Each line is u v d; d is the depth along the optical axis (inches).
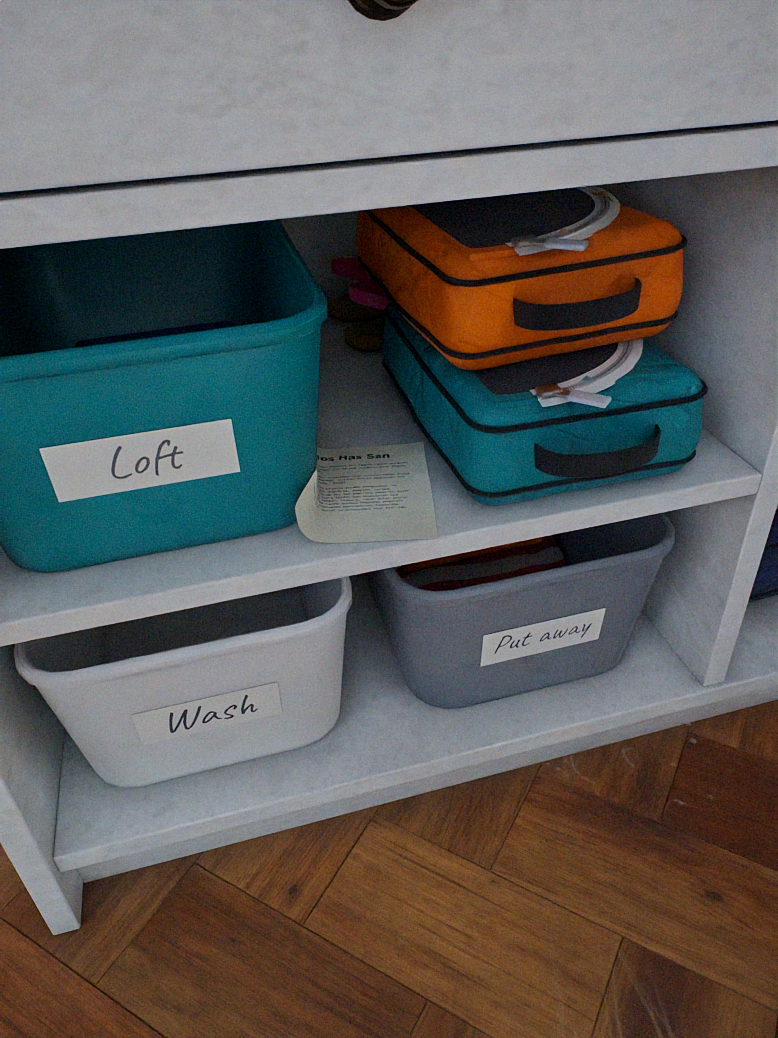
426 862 26.37
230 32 12.81
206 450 18.84
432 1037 22.07
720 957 23.55
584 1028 22.12
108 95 12.84
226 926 24.84
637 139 15.76
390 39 13.49
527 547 32.43
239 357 17.56
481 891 25.48
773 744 29.79
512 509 21.66
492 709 27.41
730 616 26.02
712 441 24.30
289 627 22.39
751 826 27.04
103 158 13.32
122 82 12.79
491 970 23.47
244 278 30.41
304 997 23.04
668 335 26.02
